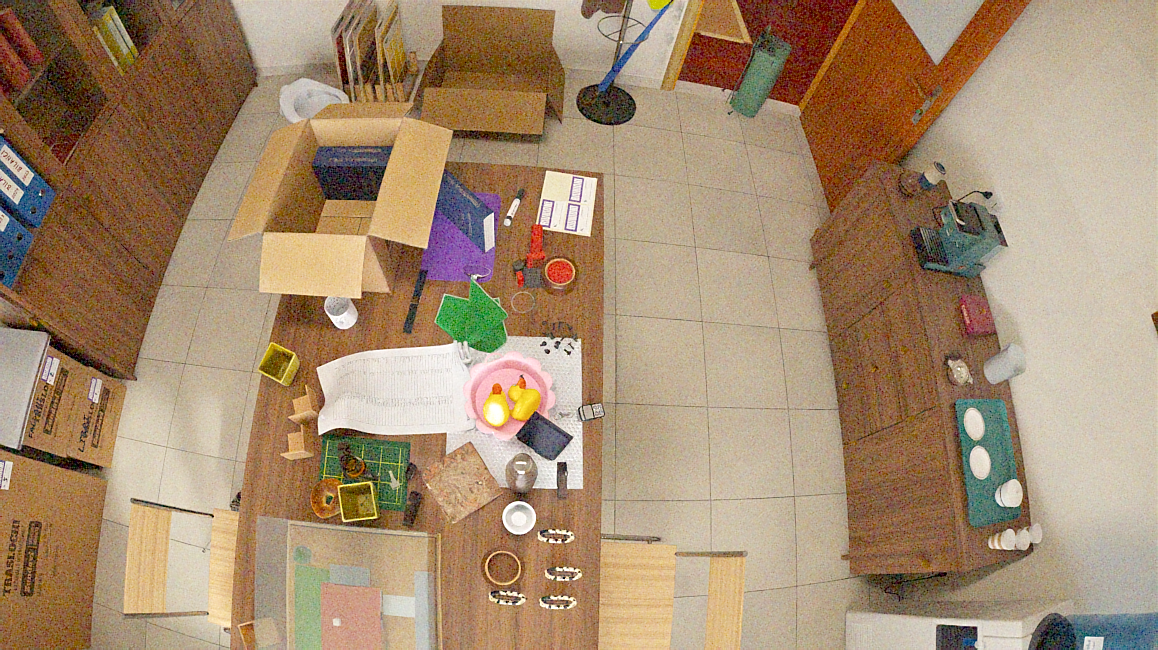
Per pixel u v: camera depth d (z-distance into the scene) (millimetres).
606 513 1957
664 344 2276
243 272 2148
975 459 1357
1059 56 1183
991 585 1429
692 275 2438
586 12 2162
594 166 2632
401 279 1420
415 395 1296
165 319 1992
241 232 1121
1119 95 968
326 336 1324
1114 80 975
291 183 1224
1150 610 763
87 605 1370
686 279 2425
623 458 2054
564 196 1601
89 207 1423
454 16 2437
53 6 970
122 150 1562
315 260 1121
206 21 1914
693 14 2429
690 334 2312
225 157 2402
